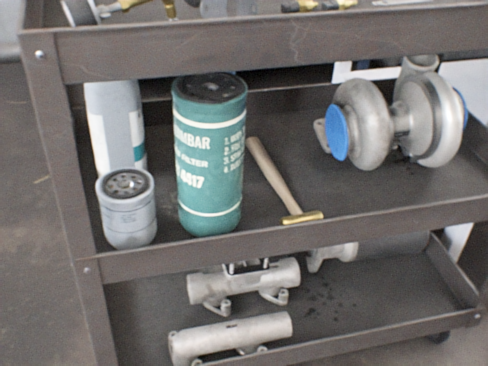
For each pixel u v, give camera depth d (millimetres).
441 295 1391
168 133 1258
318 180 1139
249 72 2622
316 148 1233
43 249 1647
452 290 1405
